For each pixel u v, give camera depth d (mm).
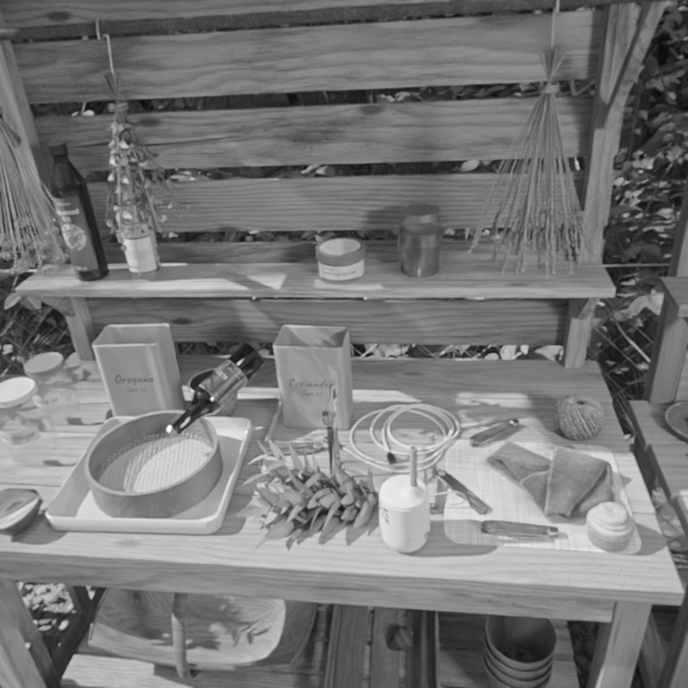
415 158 1148
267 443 1130
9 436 1088
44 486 1076
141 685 1360
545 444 1086
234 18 835
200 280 1195
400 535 880
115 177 950
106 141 1206
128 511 976
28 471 1112
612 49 992
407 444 1111
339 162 1169
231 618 1459
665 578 845
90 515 1006
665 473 1125
